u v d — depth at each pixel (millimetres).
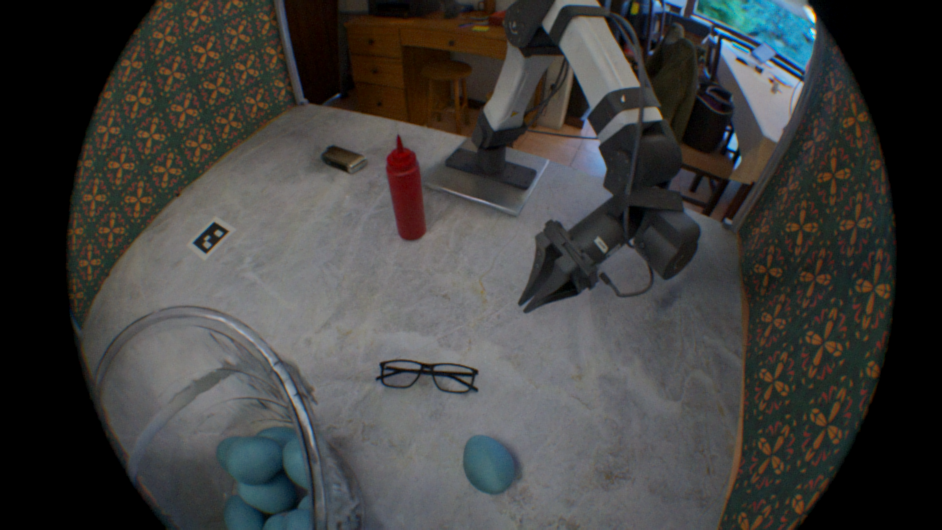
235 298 550
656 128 348
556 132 2351
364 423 437
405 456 412
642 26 2907
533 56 458
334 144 863
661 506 364
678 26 1339
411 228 624
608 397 471
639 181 338
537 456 418
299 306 549
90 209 447
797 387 327
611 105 337
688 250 346
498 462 363
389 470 399
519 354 514
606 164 377
